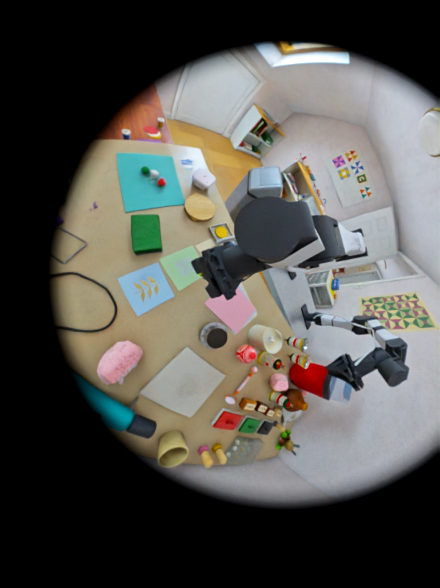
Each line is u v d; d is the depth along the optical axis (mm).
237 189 933
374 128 696
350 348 747
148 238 145
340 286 1569
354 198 1584
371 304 1017
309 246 100
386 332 323
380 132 656
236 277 163
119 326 98
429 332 467
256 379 313
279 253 83
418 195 661
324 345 887
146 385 98
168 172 175
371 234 1662
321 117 1006
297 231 82
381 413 291
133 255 133
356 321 473
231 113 820
